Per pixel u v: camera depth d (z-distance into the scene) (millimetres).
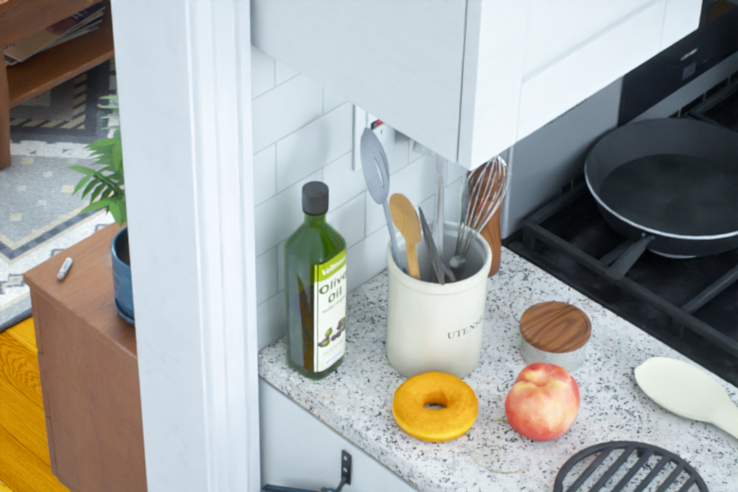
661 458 2246
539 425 2238
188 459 2472
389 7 1905
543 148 2537
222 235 2219
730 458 2273
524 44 1912
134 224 2297
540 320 2384
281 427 2430
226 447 2439
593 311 2470
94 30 4333
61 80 4196
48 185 4127
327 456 2382
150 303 2357
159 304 2342
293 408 2388
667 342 2431
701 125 2658
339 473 2380
